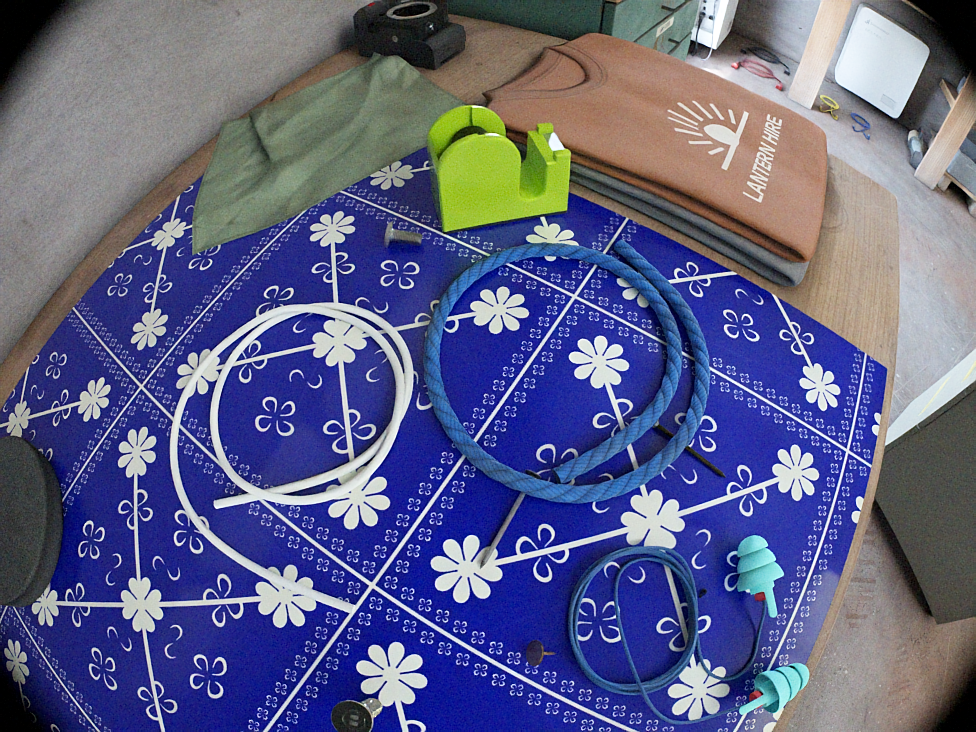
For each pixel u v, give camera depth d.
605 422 0.330
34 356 0.358
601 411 0.334
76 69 0.287
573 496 0.295
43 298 0.388
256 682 0.248
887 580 0.969
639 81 0.474
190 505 0.296
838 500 0.299
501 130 0.372
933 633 0.871
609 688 0.244
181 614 0.264
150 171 0.448
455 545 0.294
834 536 0.287
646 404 0.336
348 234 0.407
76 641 0.243
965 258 1.549
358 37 0.538
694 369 0.348
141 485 0.304
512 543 0.294
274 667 0.254
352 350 0.355
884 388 0.341
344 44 0.588
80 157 0.352
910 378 1.250
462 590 0.281
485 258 0.381
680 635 0.265
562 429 0.328
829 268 0.401
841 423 0.327
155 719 0.225
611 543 0.294
